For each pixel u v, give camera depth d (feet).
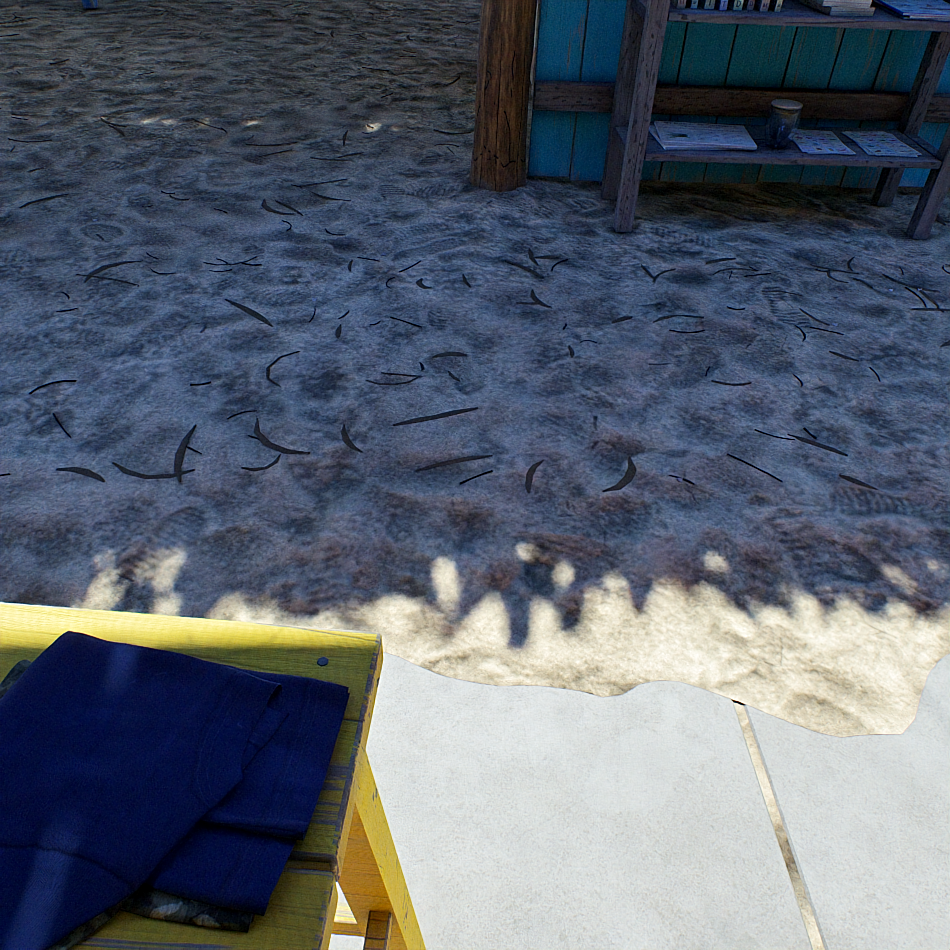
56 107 10.596
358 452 5.184
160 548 4.434
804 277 7.474
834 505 4.987
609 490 4.982
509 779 3.469
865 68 8.281
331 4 16.632
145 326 6.328
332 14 15.835
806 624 4.194
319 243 7.623
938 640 4.152
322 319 6.499
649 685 3.872
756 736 3.680
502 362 6.107
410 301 6.785
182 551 4.425
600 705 3.774
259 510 4.721
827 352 6.431
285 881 1.161
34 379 5.692
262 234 7.719
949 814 3.422
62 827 1.163
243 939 1.100
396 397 5.676
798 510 4.911
